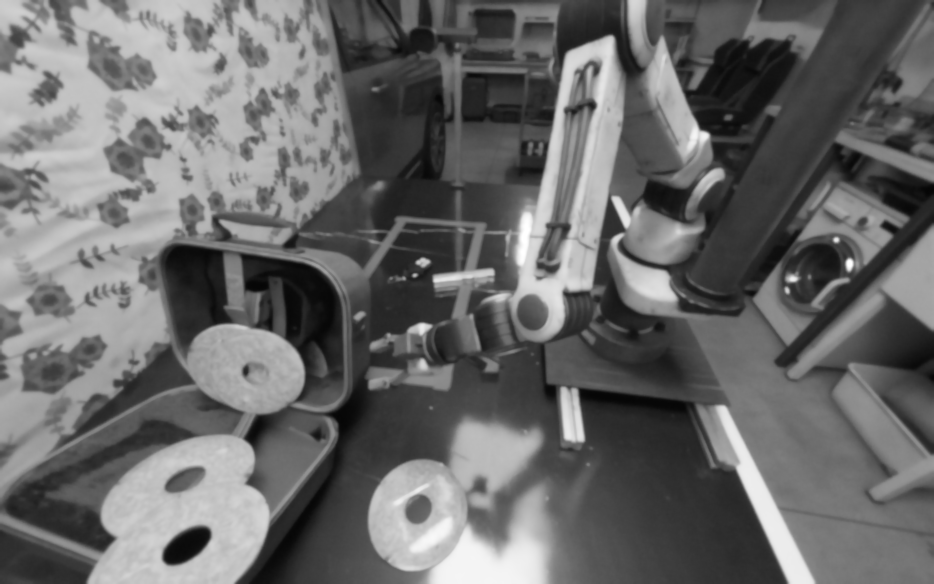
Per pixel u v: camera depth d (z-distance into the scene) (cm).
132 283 58.6
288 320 53.7
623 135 34.4
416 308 75.5
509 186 131.0
